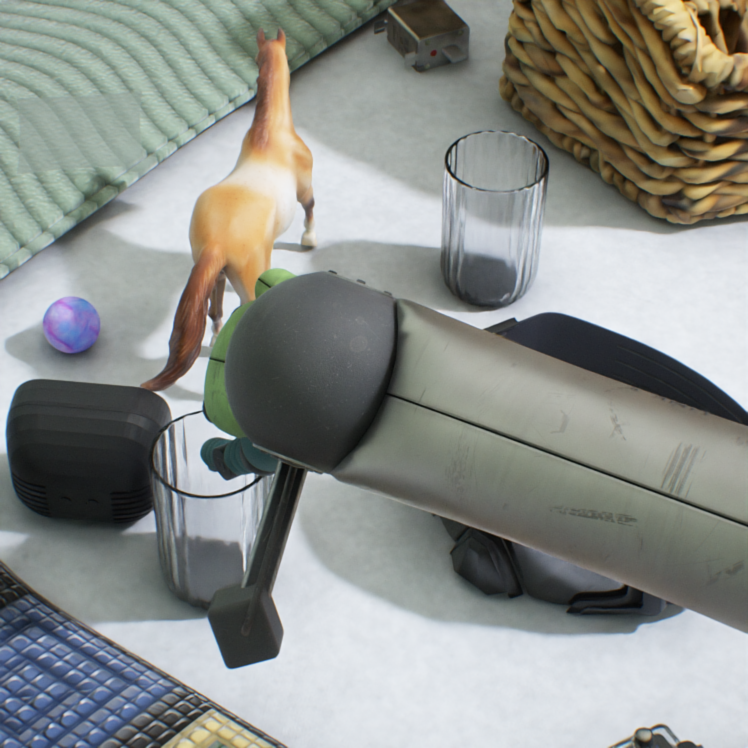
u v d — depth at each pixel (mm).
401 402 654
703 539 616
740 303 1249
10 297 1248
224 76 1386
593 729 1002
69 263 1270
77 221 1279
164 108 1356
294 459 676
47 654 1007
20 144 1324
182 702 990
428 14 1438
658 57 1215
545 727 1004
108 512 1081
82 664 1004
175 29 1430
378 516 1109
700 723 1003
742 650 1039
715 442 627
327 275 682
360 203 1321
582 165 1352
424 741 997
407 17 1435
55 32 1429
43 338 1219
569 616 1057
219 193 1121
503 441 638
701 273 1270
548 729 1003
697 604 631
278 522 711
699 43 1196
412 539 1095
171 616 1053
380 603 1061
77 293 1249
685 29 1199
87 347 1198
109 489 1068
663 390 1166
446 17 1435
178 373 1121
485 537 1045
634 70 1249
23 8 1451
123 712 980
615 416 635
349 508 1114
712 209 1285
